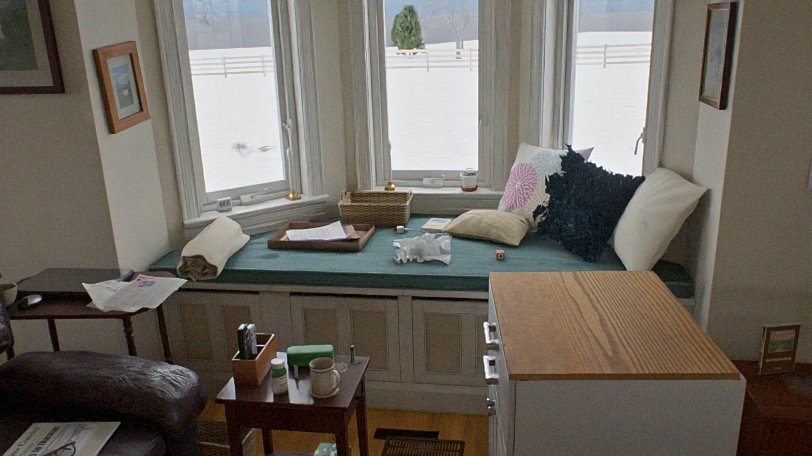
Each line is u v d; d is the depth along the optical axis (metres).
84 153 2.704
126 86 2.836
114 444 2.003
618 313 2.136
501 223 3.168
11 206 2.833
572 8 3.228
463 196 3.641
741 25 2.194
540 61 3.306
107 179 2.746
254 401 2.115
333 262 3.005
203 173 3.378
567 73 3.332
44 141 2.716
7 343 2.302
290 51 3.472
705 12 2.587
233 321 3.077
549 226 3.100
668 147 2.835
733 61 2.269
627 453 1.850
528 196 3.239
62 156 2.724
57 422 2.130
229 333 3.100
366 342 3.003
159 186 3.146
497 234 3.147
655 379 1.778
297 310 2.999
